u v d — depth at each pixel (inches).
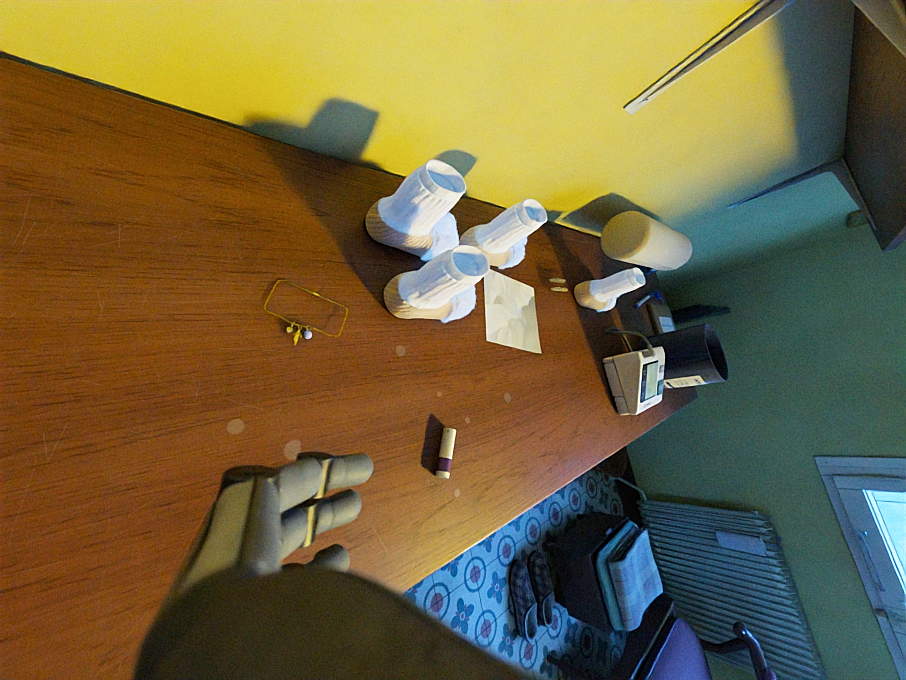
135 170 9.71
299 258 12.10
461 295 14.45
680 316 55.43
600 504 77.03
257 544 2.23
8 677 6.28
